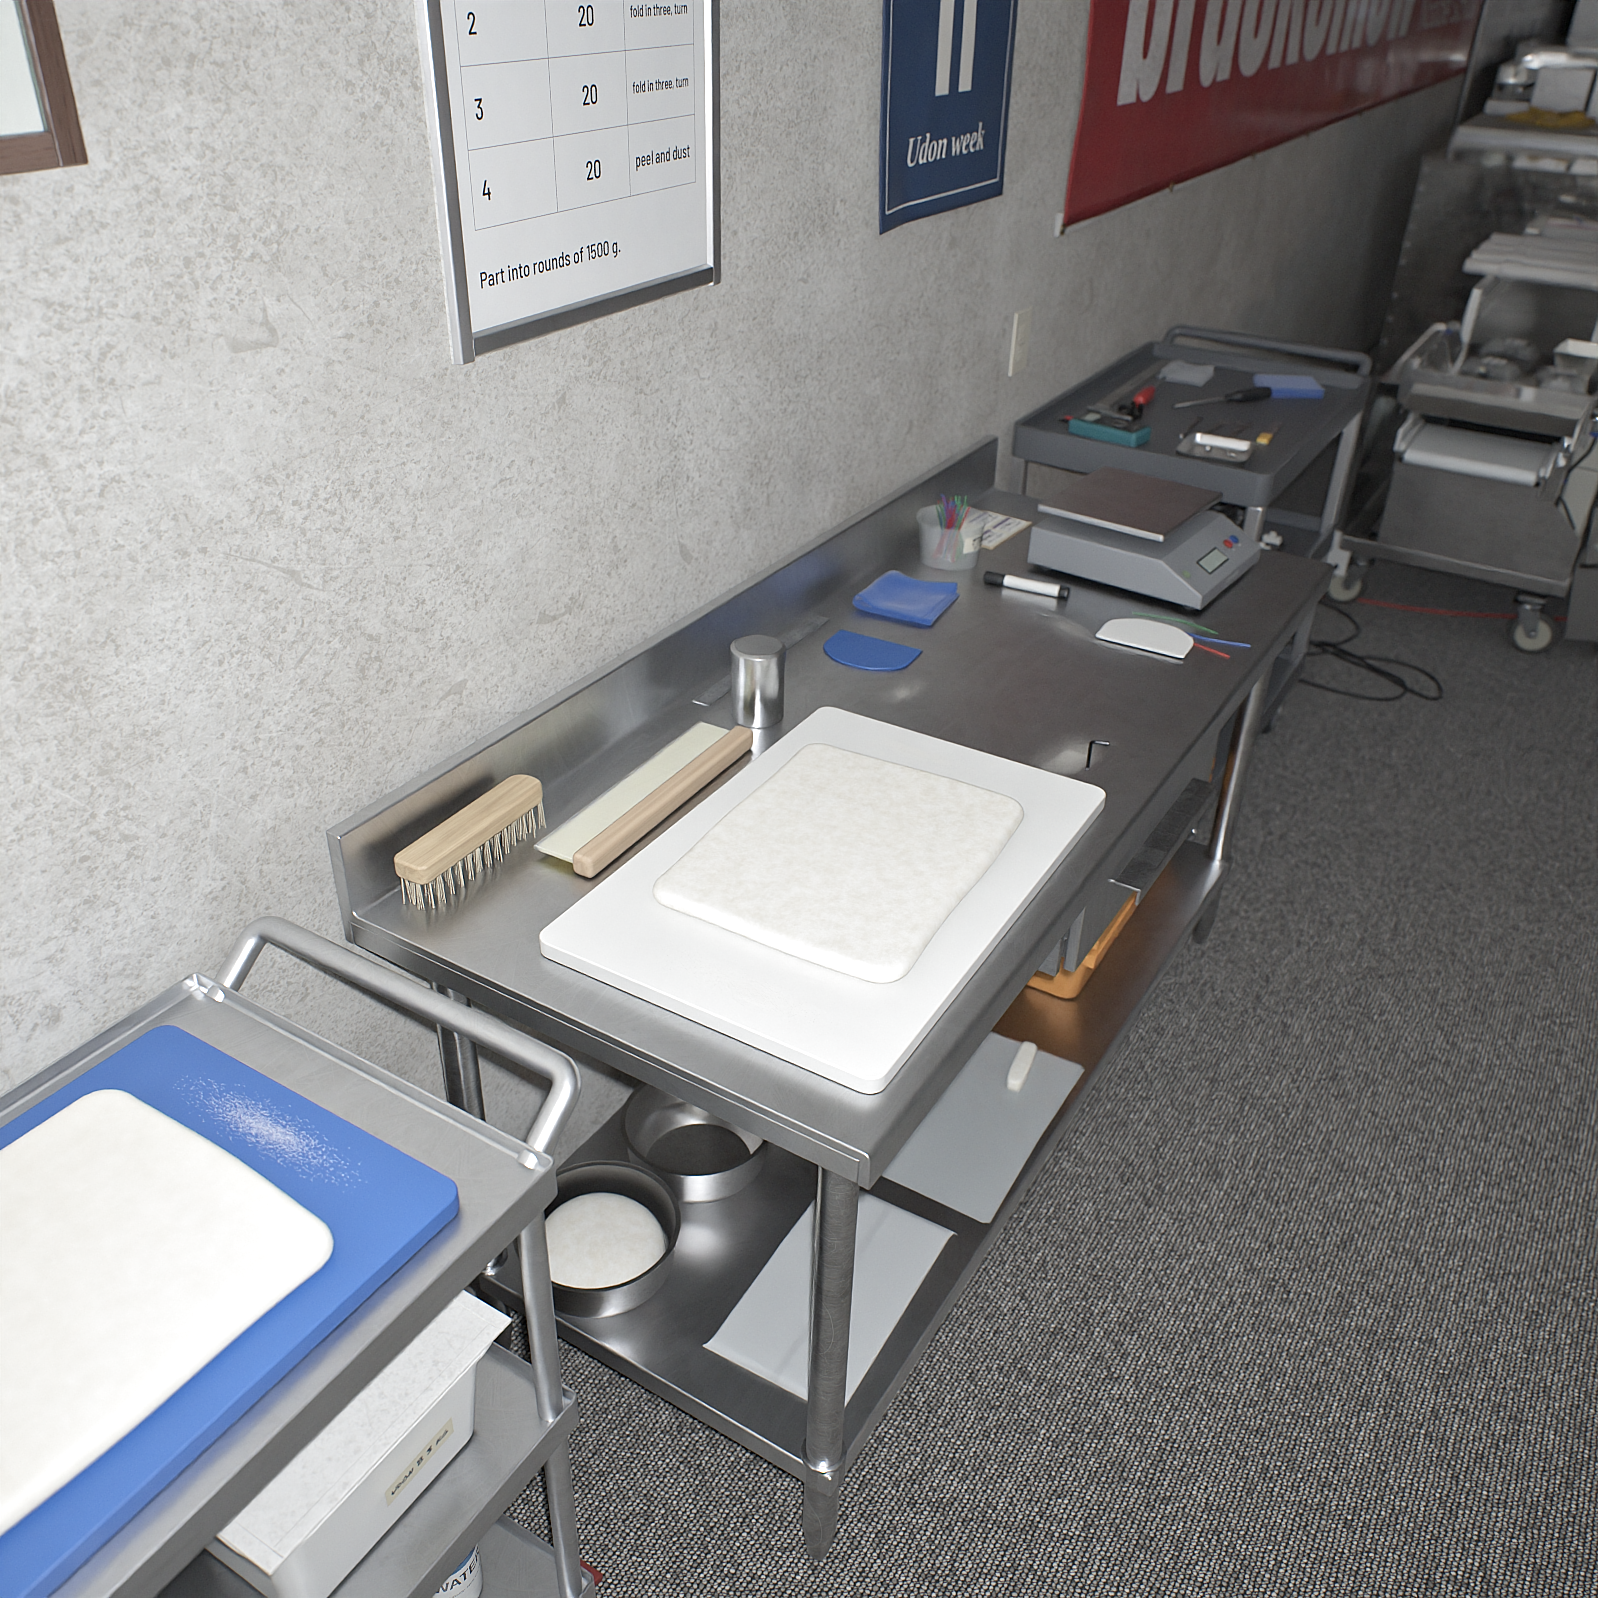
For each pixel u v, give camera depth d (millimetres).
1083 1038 2236
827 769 1709
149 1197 1102
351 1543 1187
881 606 2180
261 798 1398
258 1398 998
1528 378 3563
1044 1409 1905
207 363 1202
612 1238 1792
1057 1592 1698
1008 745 1848
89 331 1105
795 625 2142
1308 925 2833
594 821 1643
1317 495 4949
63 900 1239
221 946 1411
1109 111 2658
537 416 1575
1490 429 4264
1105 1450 1856
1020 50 2304
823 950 1413
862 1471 1823
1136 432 2686
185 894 1352
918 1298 1811
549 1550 1534
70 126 1027
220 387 1220
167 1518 926
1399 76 4607
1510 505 3655
